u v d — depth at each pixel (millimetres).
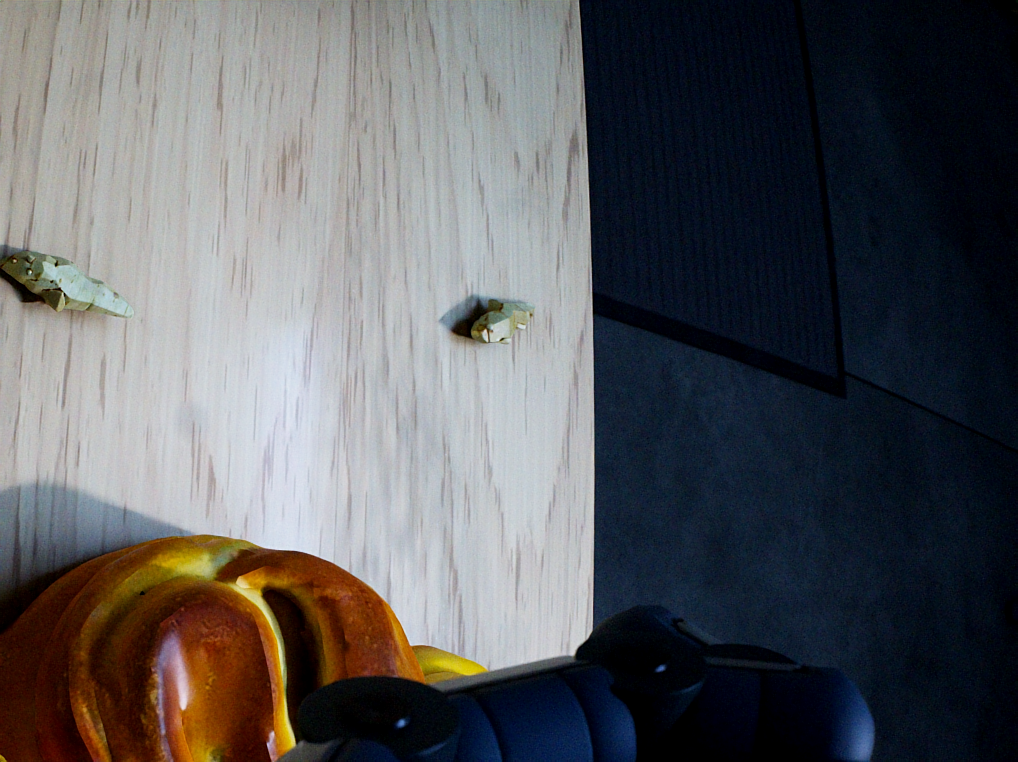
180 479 271
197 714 226
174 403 272
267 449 284
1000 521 2074
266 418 285
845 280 1819
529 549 327
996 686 2016
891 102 2006
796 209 1748
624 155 1525
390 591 300
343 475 295
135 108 272
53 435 255
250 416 282
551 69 352
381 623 241
